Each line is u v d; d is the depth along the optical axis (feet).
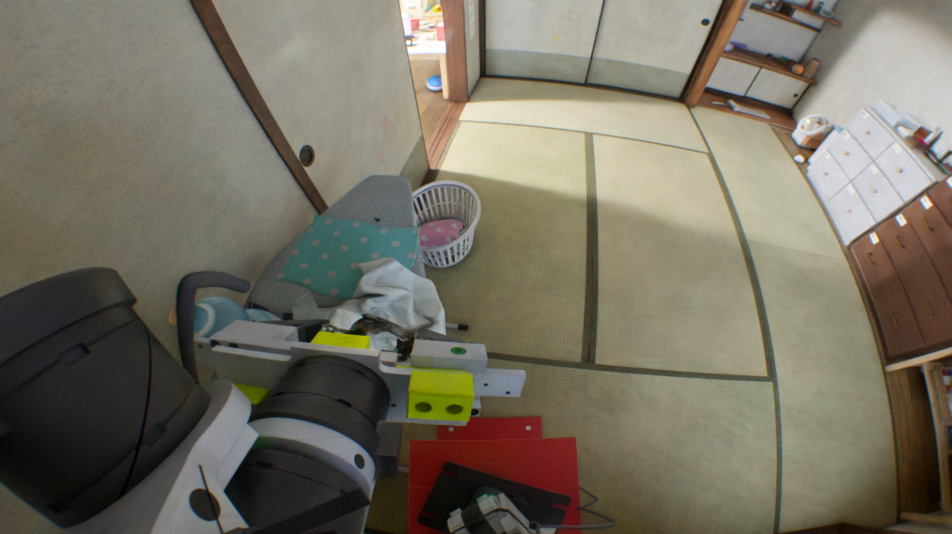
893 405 3.625
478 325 4.629
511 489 1.512
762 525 2.980
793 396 3.910
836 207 5.627
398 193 2.450
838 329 4.442
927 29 2.995
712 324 4.582
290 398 0.379
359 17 2.644
